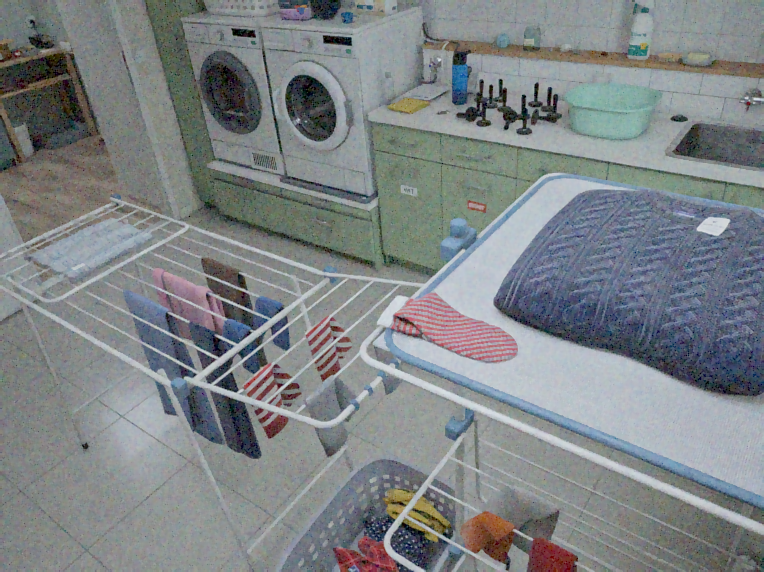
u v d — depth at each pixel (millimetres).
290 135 3319
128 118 3961
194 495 2238
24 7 5301
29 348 3059
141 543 2089
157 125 3795
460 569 1500
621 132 2370
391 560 1756
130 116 3935
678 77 2506
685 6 2479
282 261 1827
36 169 5127
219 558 2019
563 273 756
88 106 5673
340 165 3208
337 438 1288
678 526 1988
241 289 1709
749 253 761
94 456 2432
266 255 1862
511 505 1087
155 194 4245
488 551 1089
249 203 3754
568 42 2823
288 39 2979
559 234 836
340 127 3010
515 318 774
